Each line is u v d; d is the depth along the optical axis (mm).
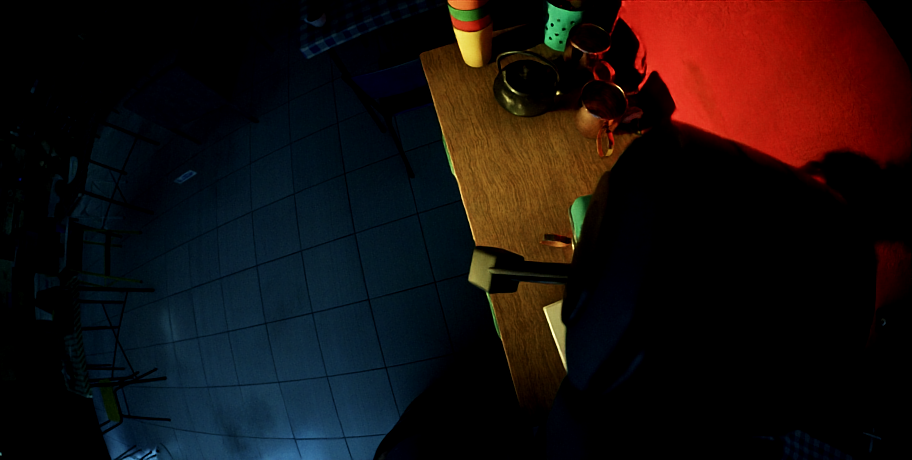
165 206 1870
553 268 163
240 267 1614
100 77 2104
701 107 374
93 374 1858
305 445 1358
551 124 551
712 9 262
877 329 98
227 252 1653
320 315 1471
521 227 527
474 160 564
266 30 2003
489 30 498
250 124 1807
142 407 1623
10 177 2720
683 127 56
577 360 69
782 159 245
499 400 1090
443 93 602
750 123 284
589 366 63
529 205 531
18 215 1361
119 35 1733
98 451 1521
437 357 1341
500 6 970
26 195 2318
